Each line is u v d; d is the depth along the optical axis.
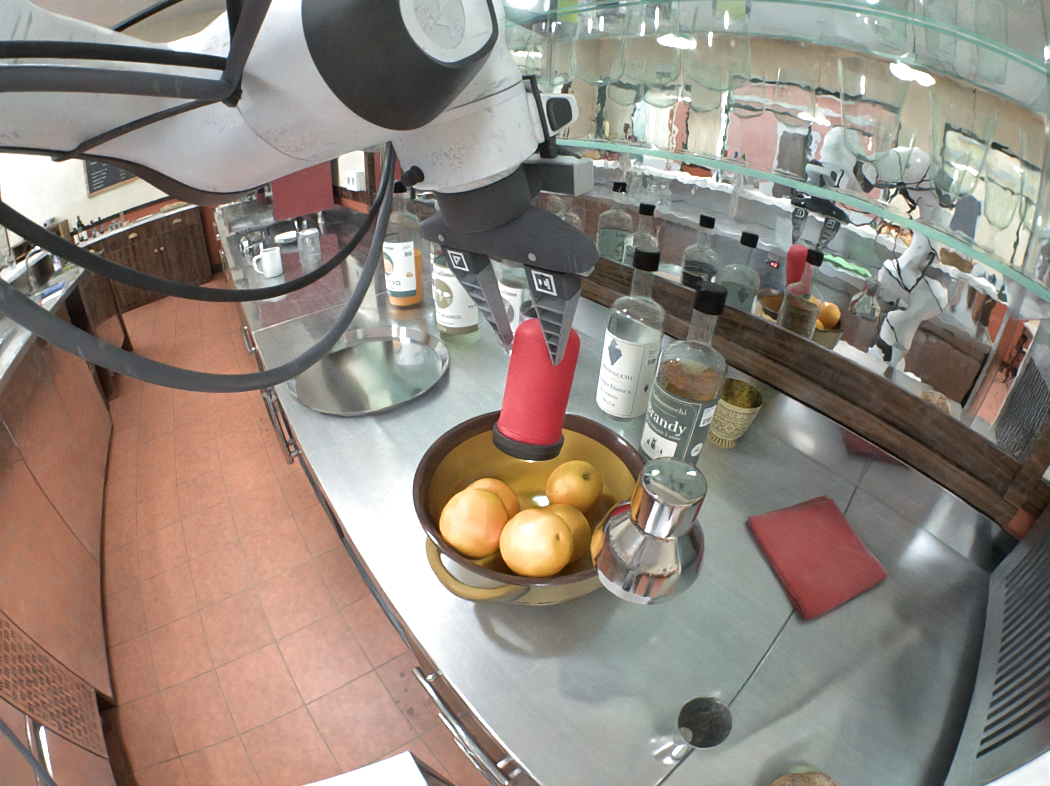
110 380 1.995
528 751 0.280
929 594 0.362
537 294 0.319
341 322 0.194
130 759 0.560
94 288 1.888
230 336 2.806
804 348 0.563
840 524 0.469
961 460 0.394
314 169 1.715
